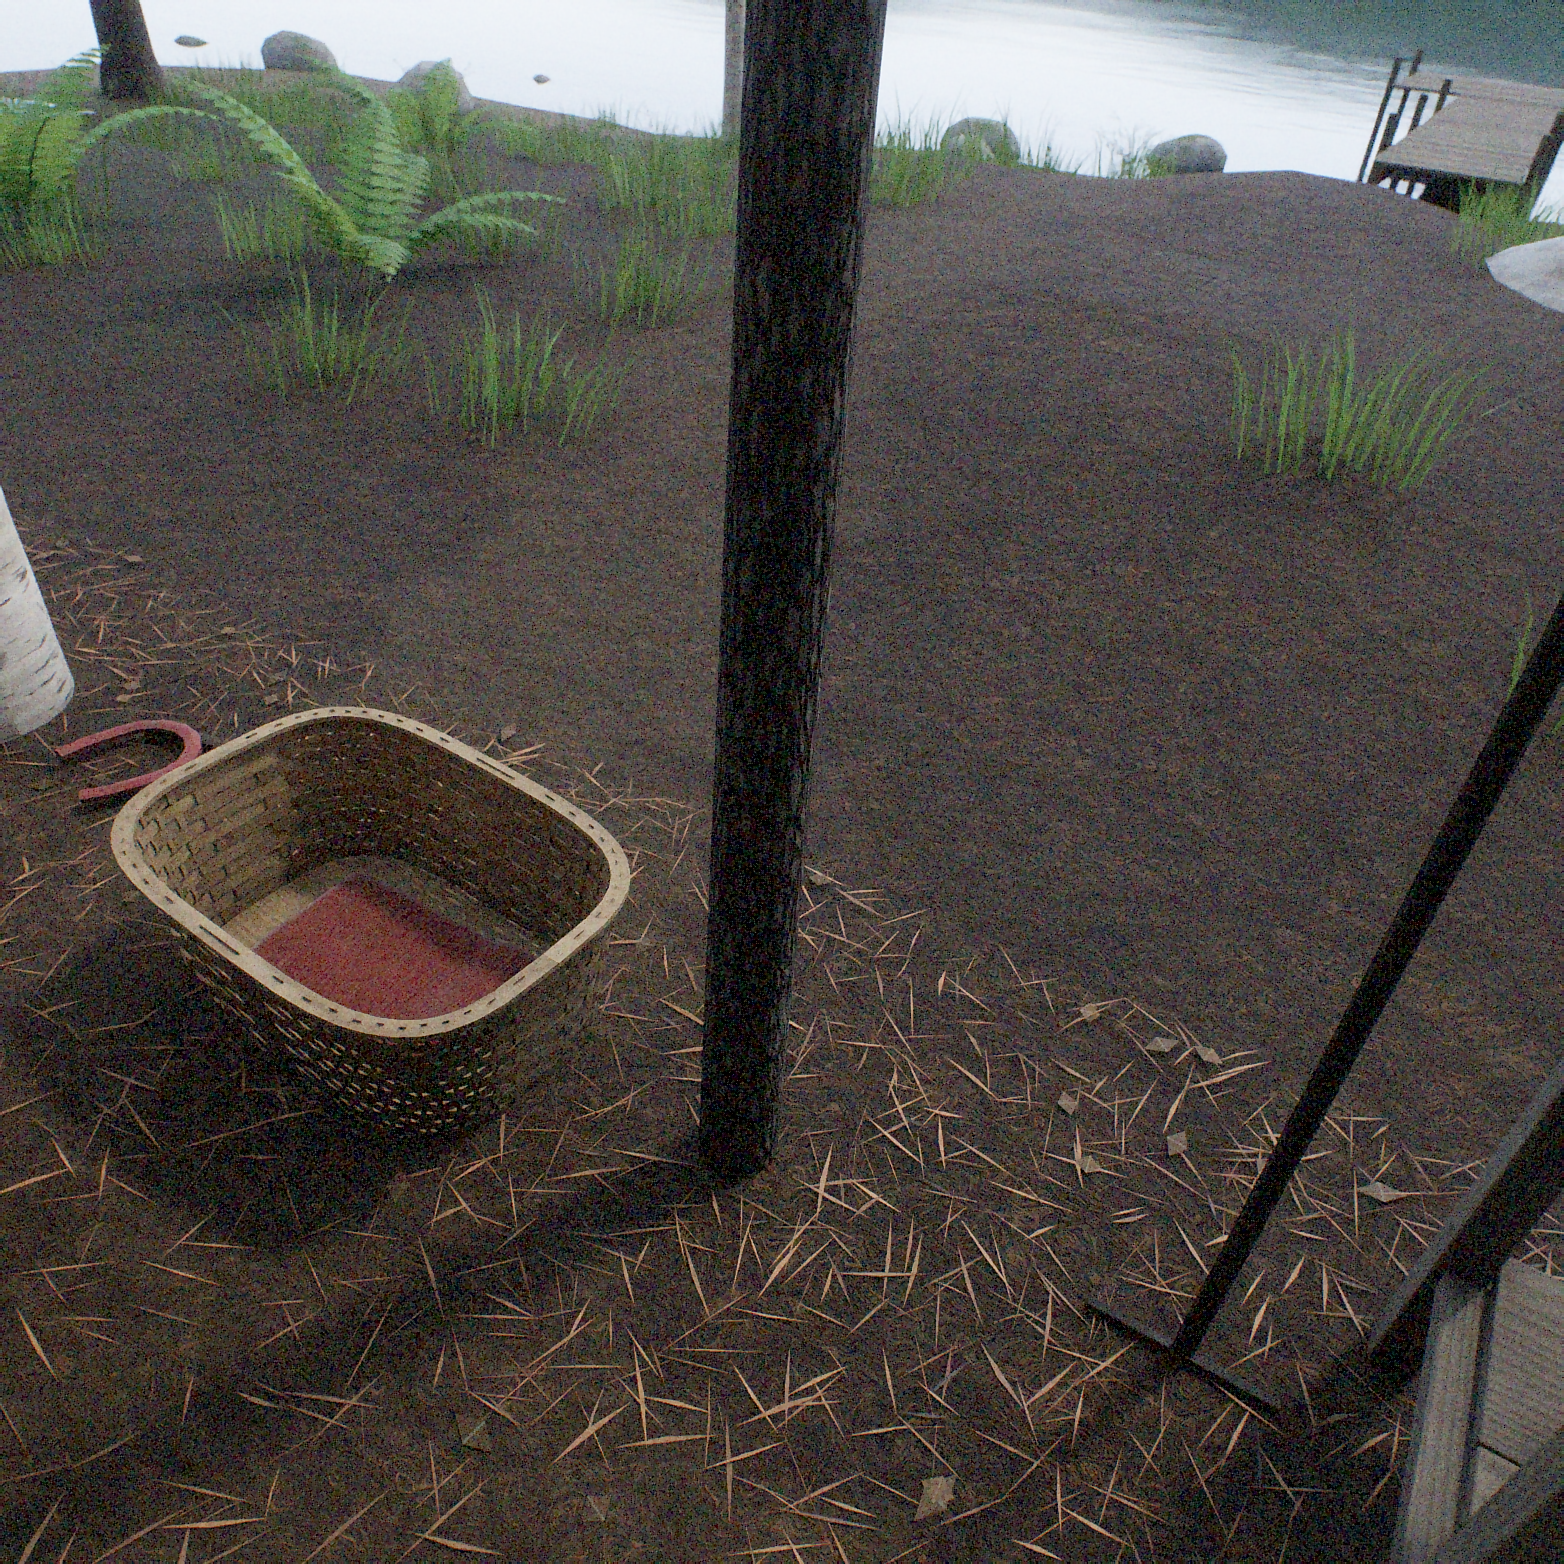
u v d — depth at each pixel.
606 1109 1.399
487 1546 1.031
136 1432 1.085
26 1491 1.041
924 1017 1.548
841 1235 1.290
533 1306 1.203
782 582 0.886
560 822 1.487
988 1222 1.315
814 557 0.883
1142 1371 1.193
